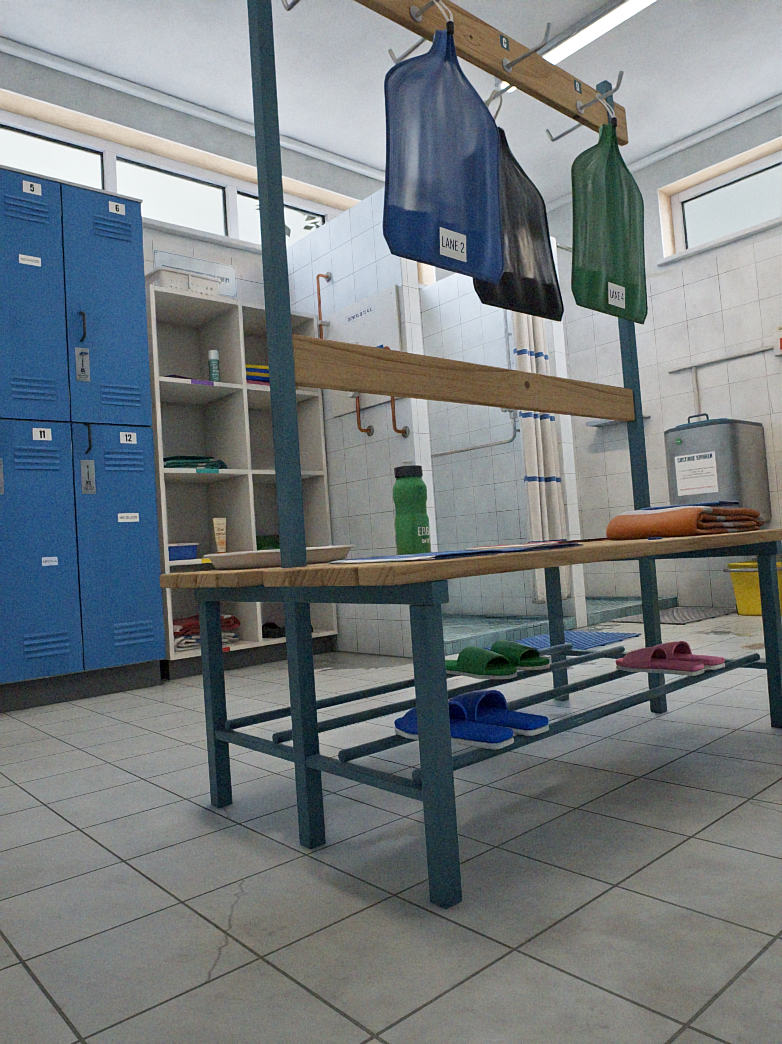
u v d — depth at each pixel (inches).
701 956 30.31
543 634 134.97
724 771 53.22
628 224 69.80
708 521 60.25
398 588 38.04
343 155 159.84
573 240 64.69
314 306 136.57
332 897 38.15
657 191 168.38
